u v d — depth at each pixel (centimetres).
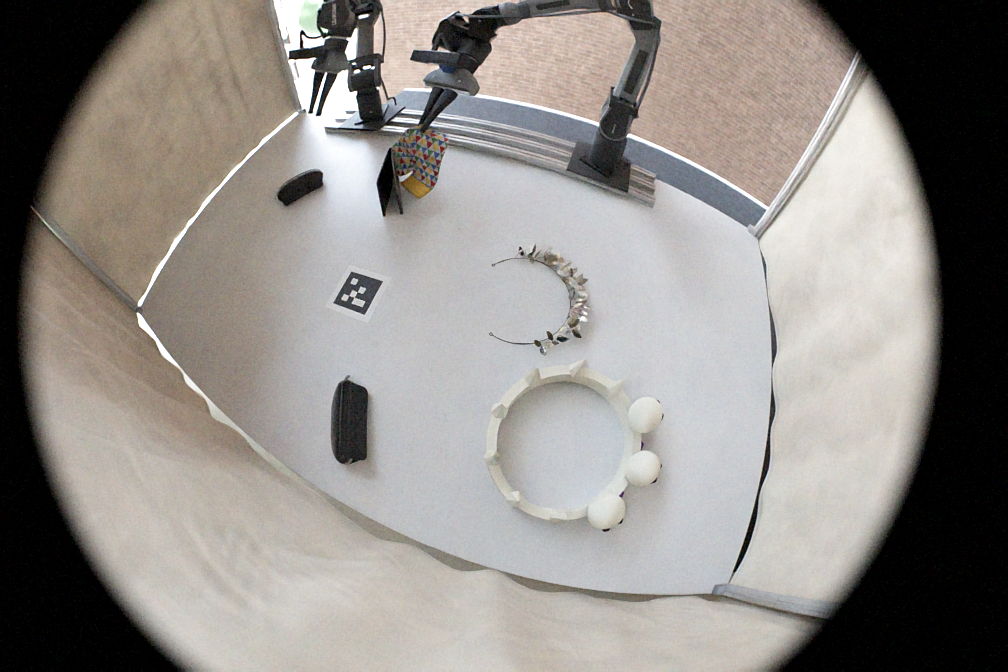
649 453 36.0
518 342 50.2
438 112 54.8
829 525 16.3
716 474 39.4
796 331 43.1
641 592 31.5
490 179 66.1
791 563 19.2
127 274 46.0
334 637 9.5
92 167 24.0
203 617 5.1
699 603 24.9
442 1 314.7
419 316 51.9
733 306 53.6
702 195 177.1
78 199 22.9
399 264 56.3
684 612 22.7
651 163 187.5
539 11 37.6
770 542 27.0
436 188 64.8
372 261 56.6
